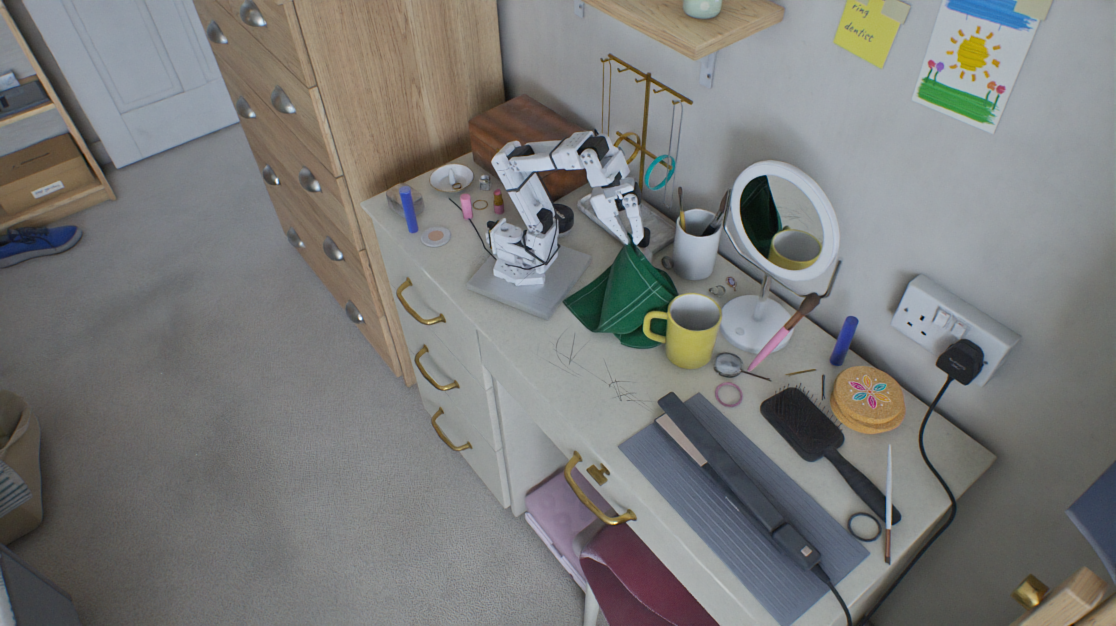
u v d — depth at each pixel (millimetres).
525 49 1537
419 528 1785
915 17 832
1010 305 908
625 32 1253
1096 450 905
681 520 968
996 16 759
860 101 944
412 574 1707
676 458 1029
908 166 932
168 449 1960
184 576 1718
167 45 2682
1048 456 967
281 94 1517
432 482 1869
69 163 2567
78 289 2390
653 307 1123
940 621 1321
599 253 1323
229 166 2828
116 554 1760
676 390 1112
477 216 1403
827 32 935
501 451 1577
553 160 1041
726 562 924
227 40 1731
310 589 1689
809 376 1122
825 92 981
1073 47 716
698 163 1263
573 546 1282
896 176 954
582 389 1119
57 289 2393
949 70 828
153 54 2674
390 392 2067
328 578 1706
